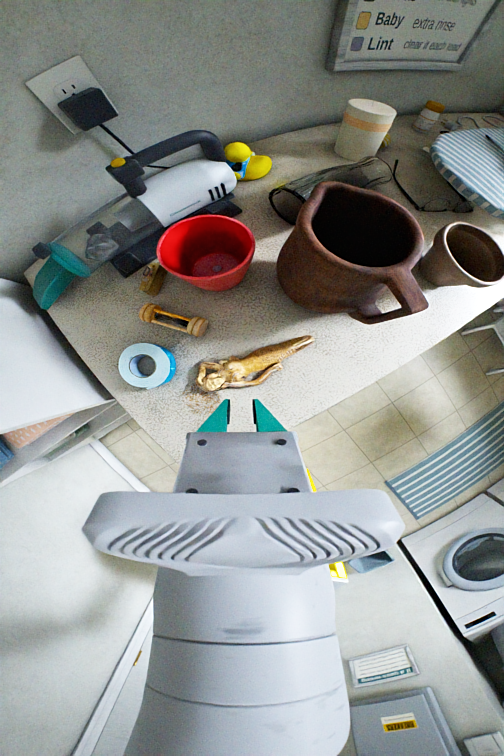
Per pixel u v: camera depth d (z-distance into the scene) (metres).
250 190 0.319
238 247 0.297
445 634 0.389
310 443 1.281
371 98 0.189
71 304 0.367
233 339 0.354
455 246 0.263
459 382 1.171
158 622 0.051
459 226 0.218
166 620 0.051
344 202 0.173
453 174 0.188
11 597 0.349
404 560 1.035
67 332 0.373
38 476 0.876
